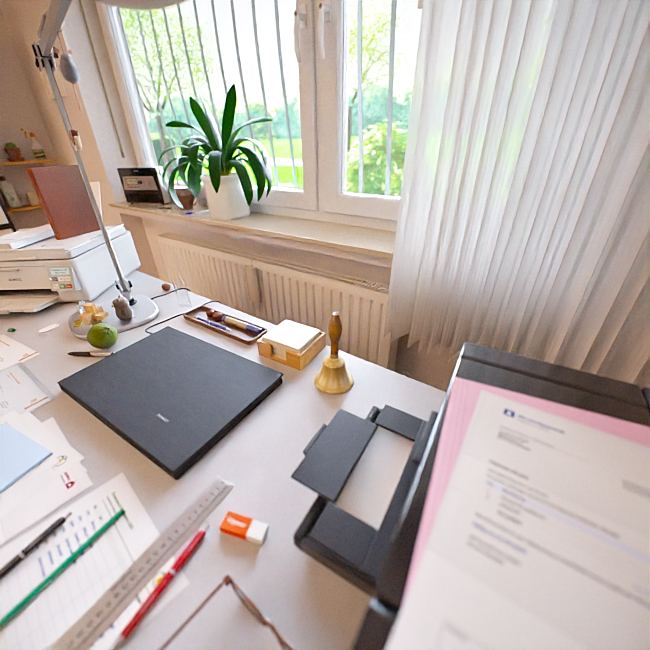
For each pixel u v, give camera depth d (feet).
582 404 1.217
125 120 7.140
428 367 4.728
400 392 2.011
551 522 0.817
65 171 3.242
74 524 1.334
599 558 0.739
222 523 1.298
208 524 1.309
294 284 4.983
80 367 2.312
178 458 1.529
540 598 0.678
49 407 1.956
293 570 1.180
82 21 6.025
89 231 3.582
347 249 3.935
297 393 2.025
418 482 0.958
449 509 0.856
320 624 1.041
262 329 2.669
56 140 8.058
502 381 1.346
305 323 5.227
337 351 1.974
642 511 0.830
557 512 0.838
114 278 3.661
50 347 2.556
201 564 1.202
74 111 6.840
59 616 1.061
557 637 0.621
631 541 0.768
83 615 1.056
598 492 0.881
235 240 6.176
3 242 2.996
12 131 7.704
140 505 1.406
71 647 0.983
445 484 0.935
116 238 3.704
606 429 1.091
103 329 2.404
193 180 5.844
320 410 1.893
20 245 3.077
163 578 1.136
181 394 1.925
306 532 1.205
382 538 1.131
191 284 6.976
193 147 4.451
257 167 4.596
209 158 4.387
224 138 4.945
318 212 5.089
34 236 3.234
